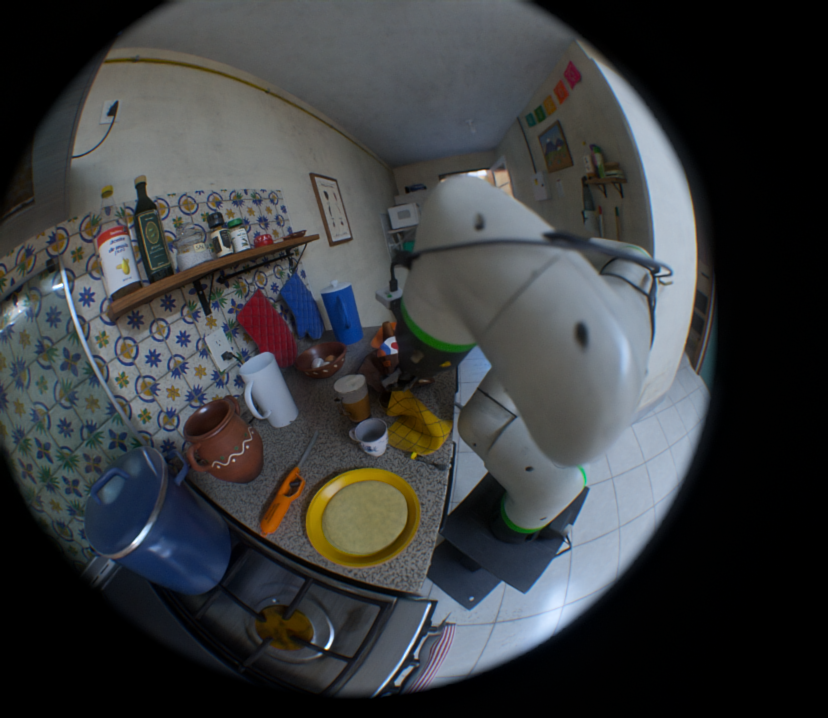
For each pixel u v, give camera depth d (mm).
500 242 101
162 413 417
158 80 236
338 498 325
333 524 277
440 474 323
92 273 270
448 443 378
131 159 300
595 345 62
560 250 84
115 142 228
